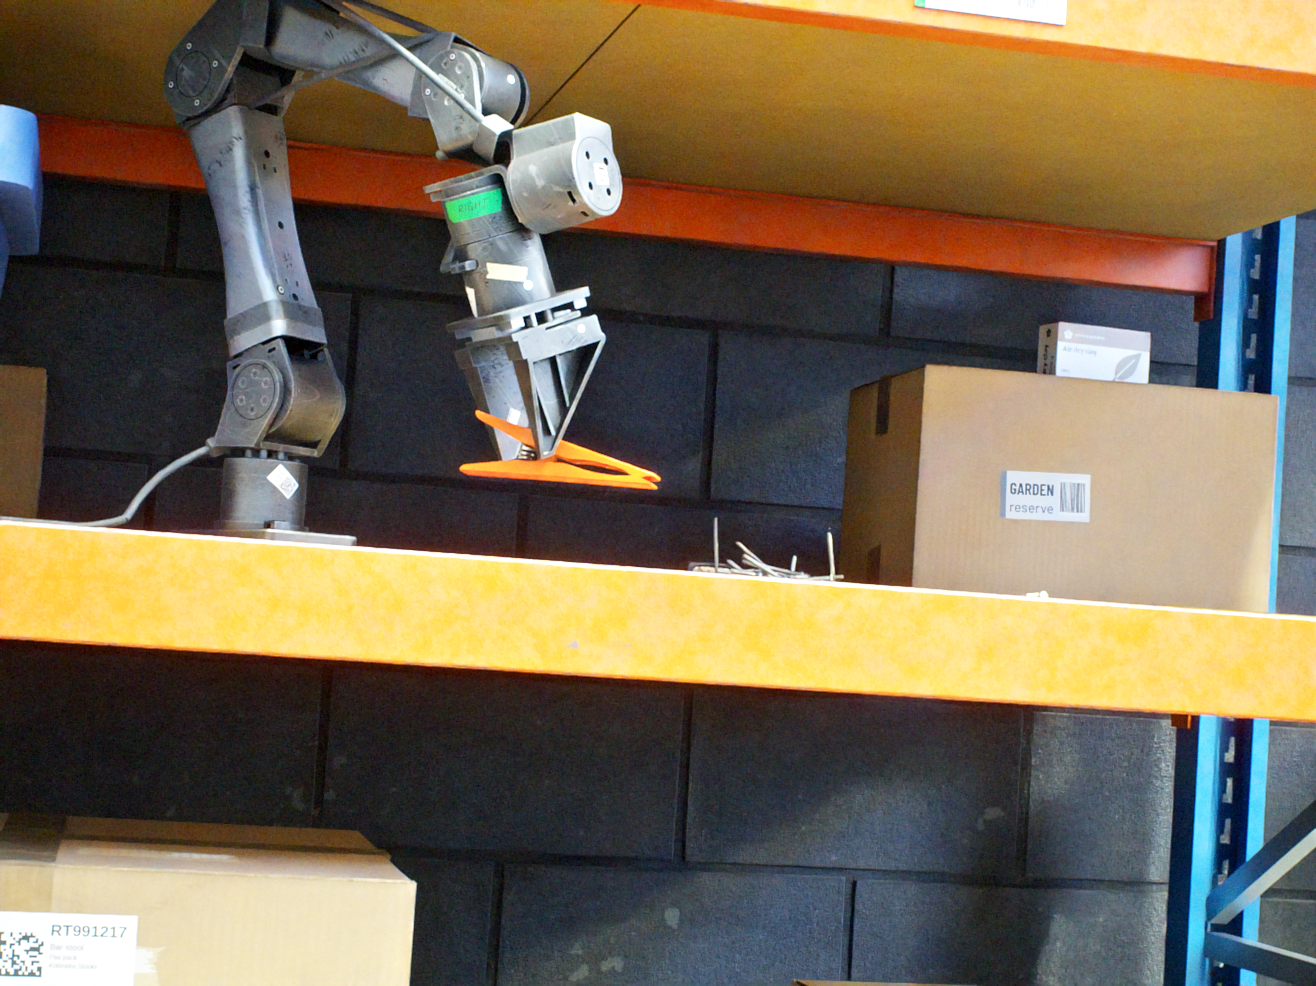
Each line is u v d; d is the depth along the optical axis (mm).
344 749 3060
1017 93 2371
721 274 3191
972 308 3265
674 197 2958
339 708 3060
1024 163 2696
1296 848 2865
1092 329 2891
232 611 1767
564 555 3131
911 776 3219
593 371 3149
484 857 3097
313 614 1780
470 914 3086
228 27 1960
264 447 1920
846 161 2750
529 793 3109
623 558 3147
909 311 3245
